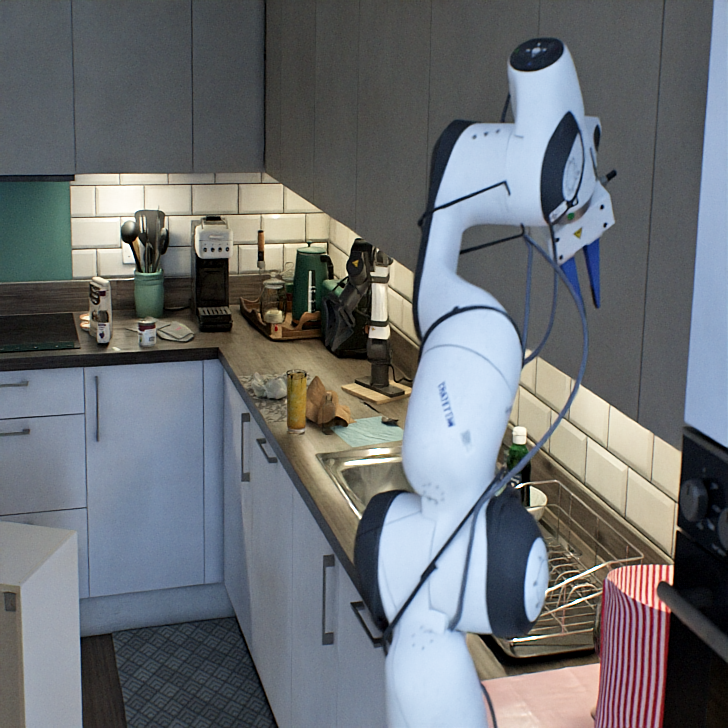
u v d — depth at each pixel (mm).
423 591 1220
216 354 4462
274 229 5081
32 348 4336
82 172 4416
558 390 3038
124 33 4374
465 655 1209
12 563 3214
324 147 3754
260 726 4045
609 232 1992
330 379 4118
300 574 3374
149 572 4558
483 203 1405
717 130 1324
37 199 4753
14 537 3369
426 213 1392
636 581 1975
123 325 4705
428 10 2798
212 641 4580
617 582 1951
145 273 4772
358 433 3603
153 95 4447
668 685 1462
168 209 4923
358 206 3412
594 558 2831
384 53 3132
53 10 4282
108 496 4453
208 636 4614
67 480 4393
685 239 1769
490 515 1199
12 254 4760
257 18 4517
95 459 4412
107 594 4521
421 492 1225
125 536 4502
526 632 1212
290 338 4576
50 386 4311
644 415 1901
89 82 4366
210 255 4603
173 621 4694
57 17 4291
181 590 4681
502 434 1239
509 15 2353
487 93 2474
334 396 3682
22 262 4778
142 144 4467
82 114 4379
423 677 1185
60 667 3364
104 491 4445
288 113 4214
